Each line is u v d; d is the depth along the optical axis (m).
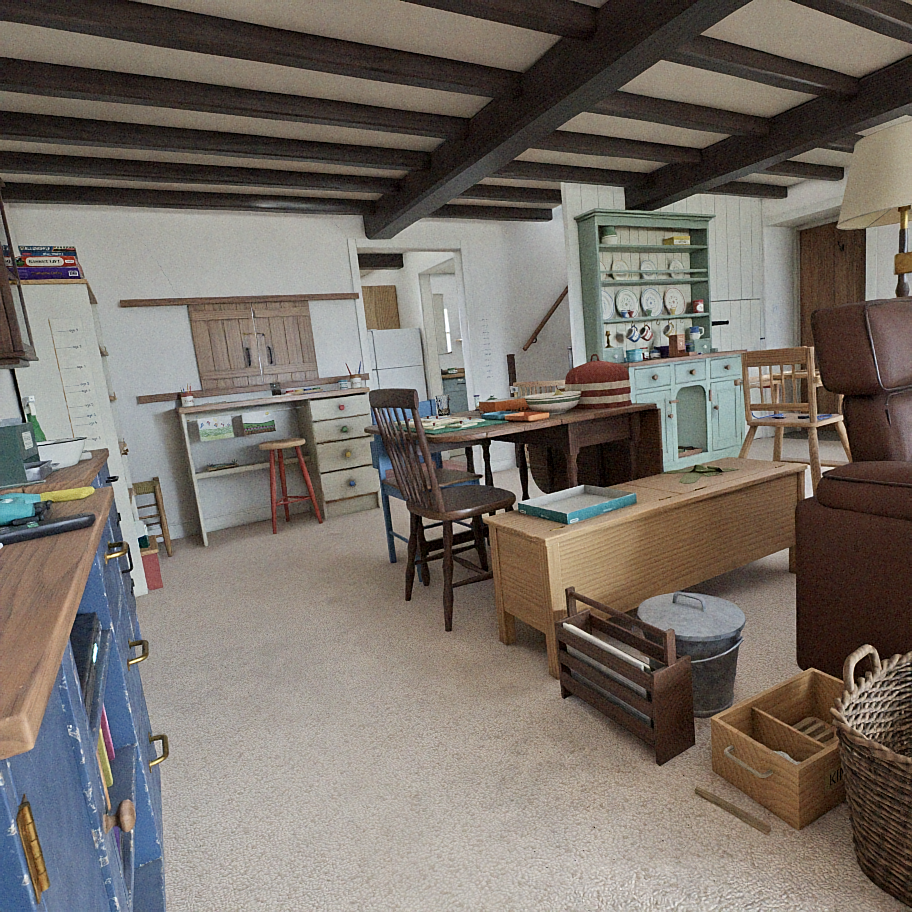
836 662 1.448
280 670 1.971
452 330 7.783
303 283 4.236
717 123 3.180
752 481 2.091
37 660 0.428
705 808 1.199
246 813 1.321
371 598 2.530
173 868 1.188
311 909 1.063
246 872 1.159
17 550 0.782
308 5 1.953
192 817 1.326
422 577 2.593
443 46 2.285
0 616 0.531
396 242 4.540
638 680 1.341
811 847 1.083
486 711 1.615
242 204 3.752
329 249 4.305
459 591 2.505
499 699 1.667
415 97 2.684
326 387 4.391
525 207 4.796
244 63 2.259
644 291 4.572
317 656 2.045
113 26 1.826
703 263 4.704
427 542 2.585
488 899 1.046
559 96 2.380
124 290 3.697
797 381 5.635
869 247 4.517
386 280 6.598
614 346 4.495
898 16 2.291
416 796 1.319
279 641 2.197
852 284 5.103
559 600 1.704
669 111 3.003
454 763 1.416
